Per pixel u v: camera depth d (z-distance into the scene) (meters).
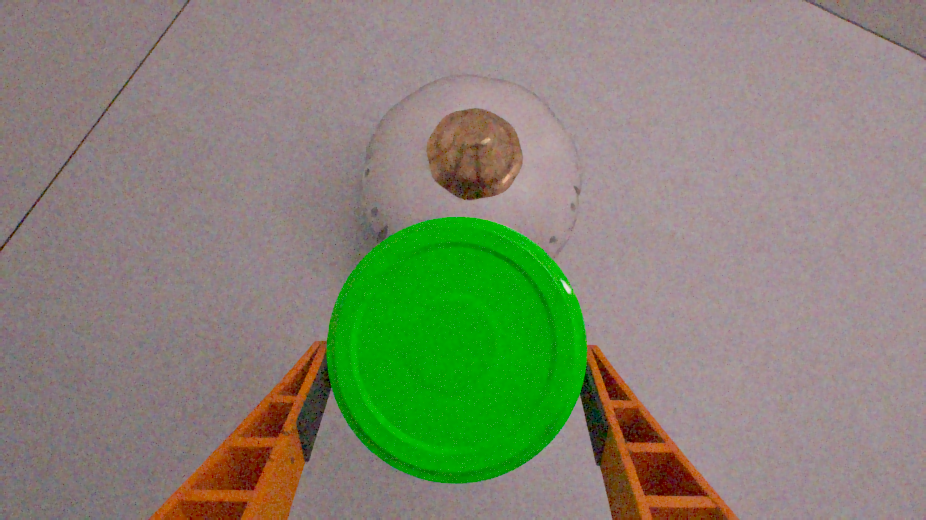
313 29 0.493
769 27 0.512
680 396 0.438
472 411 0.123
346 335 0.129
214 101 0.475
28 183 0.434
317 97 0.479
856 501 0.427
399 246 0.131
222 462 0.103
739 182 0.479
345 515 0.410
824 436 0.436
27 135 0.413
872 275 0.466
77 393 0.420
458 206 0.321
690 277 0.459
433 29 0.498
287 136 0.471
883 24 0.504
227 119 0.472
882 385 0.446
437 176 0.319
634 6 0.511
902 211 0.479
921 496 0.429
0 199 0.419
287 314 0.439
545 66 0.495
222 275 0.444
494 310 0.127
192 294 0.439
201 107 0.473
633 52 0.501
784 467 0.430
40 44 0.388
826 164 0.486
